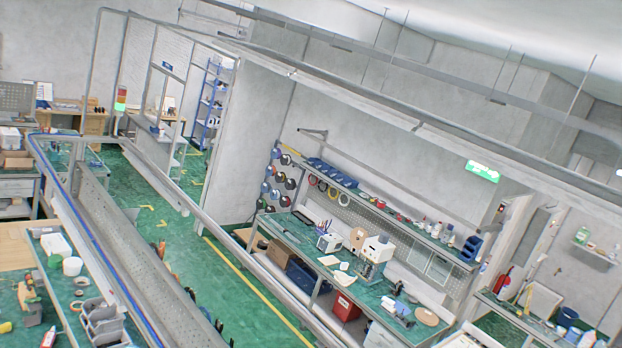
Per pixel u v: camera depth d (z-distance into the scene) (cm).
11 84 446.3
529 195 494.3
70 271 266.7
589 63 231.6
